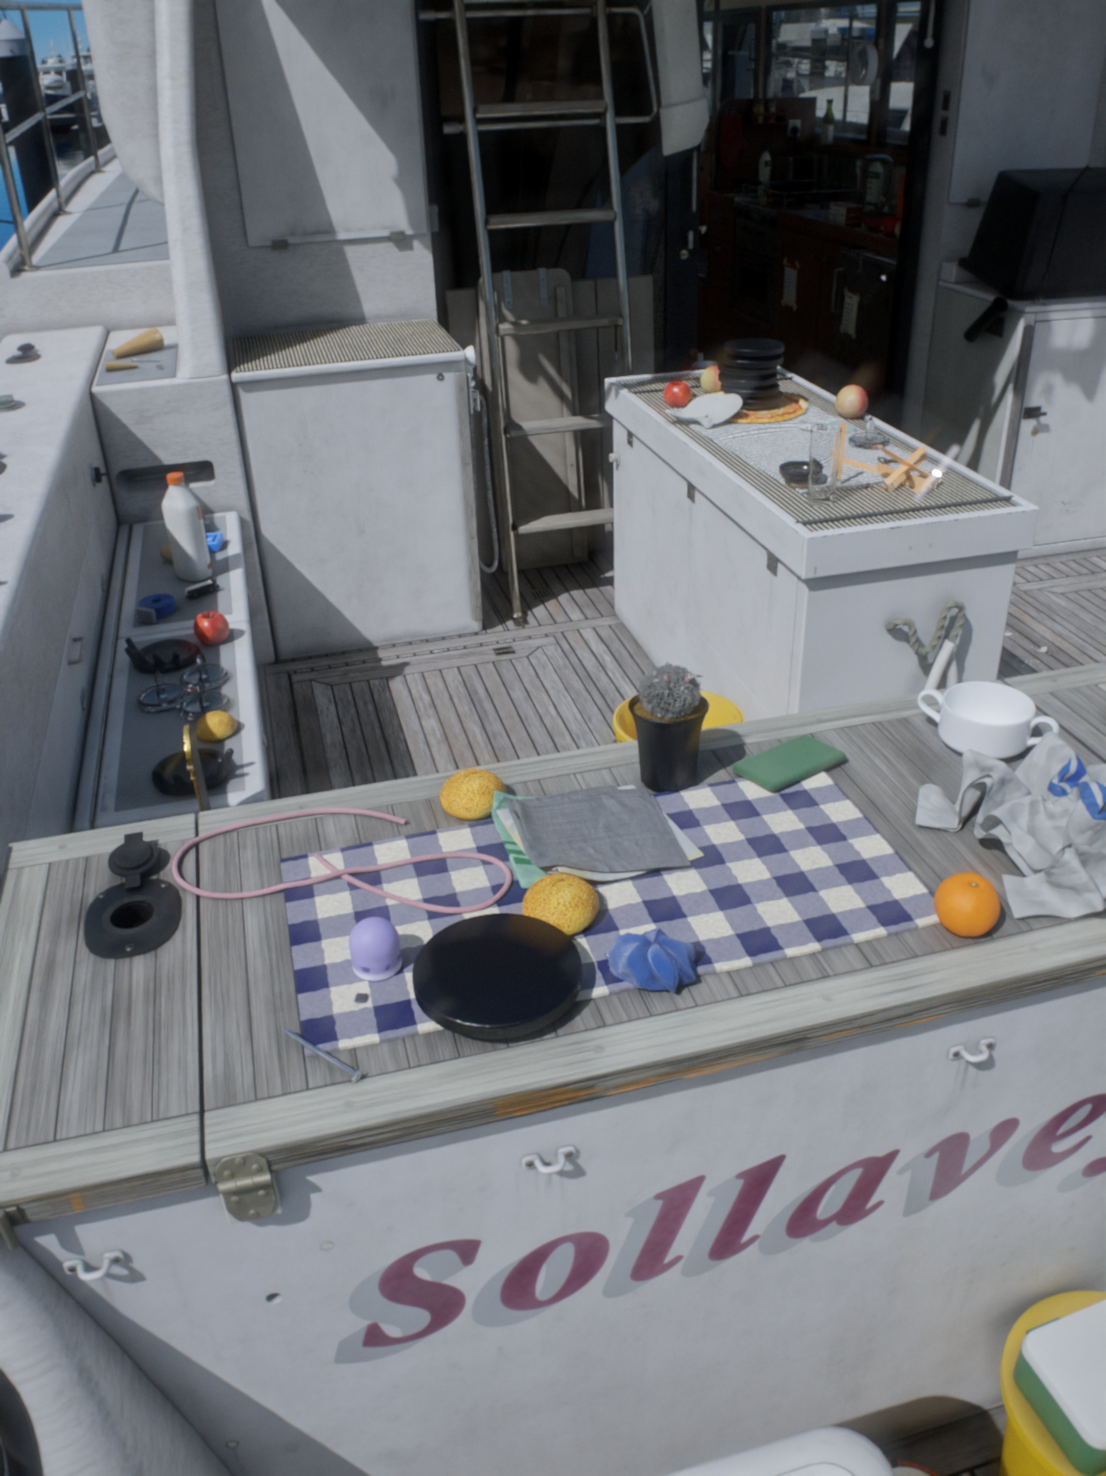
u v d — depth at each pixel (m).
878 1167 1.165
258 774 2.022
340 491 3.266
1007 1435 1.357
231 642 2.472
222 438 3.093
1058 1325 1.278
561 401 3.828
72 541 2.364
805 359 5.085
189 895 1.185
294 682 3.349
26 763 1.673
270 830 1.281
